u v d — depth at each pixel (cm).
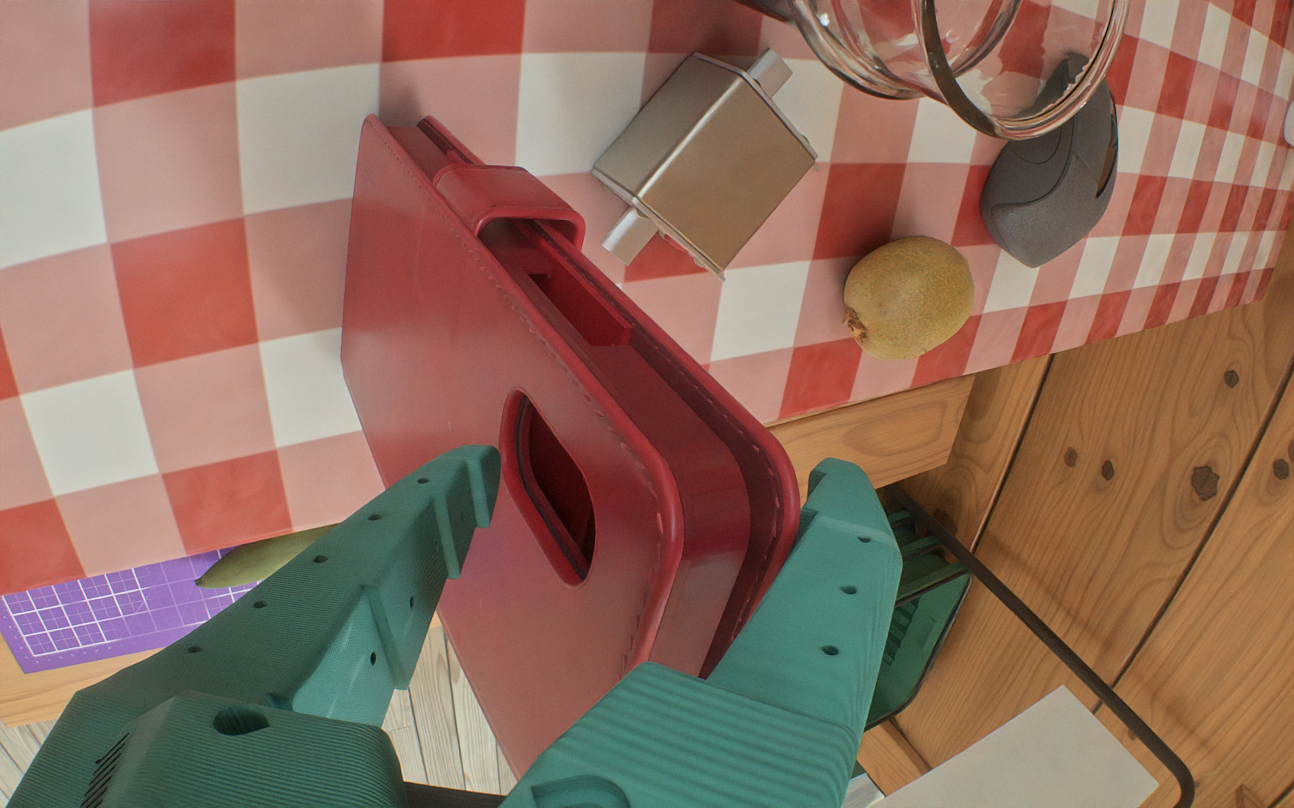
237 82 18.2
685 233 24.3
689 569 9.5
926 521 105.3
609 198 25.8
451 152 18.4
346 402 25.1
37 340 18.5
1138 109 36.9
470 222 13.6
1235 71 40.2
